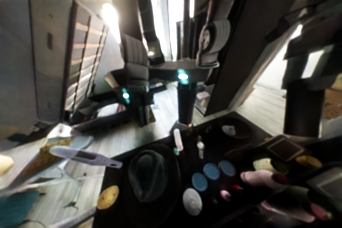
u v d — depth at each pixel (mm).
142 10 295
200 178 339
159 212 299
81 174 1198
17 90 1292
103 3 1553
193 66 445
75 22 785
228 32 316
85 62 1372
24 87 1375
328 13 135
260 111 1535
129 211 323
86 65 1455
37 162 458
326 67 146
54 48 861
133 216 309
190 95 801
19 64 1409
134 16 175
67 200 1004
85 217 725
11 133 988
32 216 945
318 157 485
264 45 884
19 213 873
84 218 717
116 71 1127
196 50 524
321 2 140
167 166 402
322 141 739
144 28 356
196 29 455
